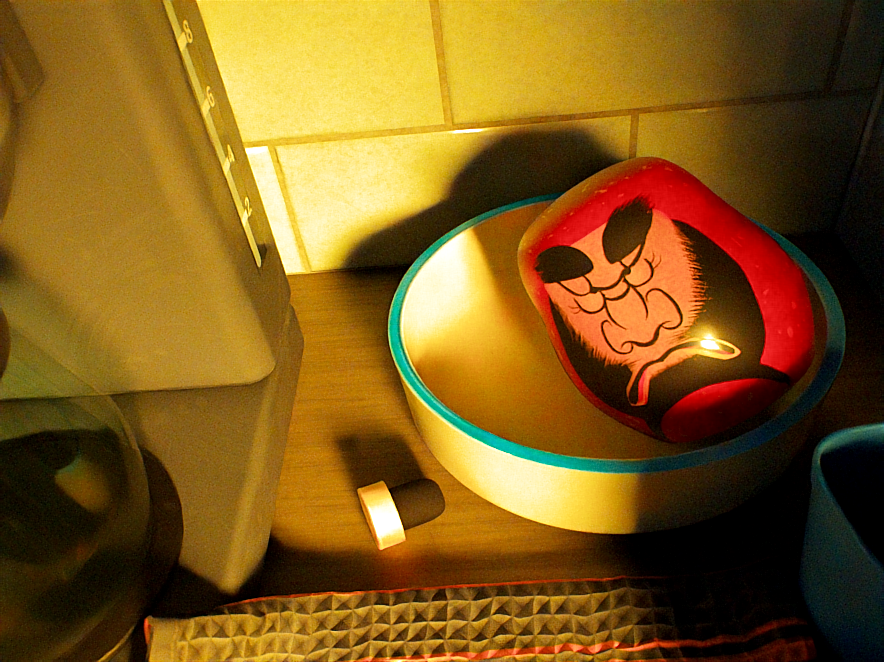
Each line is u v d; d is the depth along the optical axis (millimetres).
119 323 365
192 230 329
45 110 289
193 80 317
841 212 495
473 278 457
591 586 334
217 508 346
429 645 322
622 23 410
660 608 324
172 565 324
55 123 293
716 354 311
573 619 324
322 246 513
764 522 361
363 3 403
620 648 314
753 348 313
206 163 325
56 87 282
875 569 239
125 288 350
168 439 379
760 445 313
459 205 491
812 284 378
